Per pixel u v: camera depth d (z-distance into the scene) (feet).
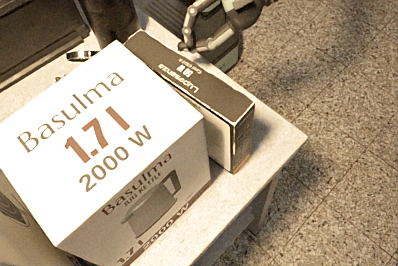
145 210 1.451
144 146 1.245
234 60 5.206
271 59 5.506
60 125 1.308
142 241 1.680
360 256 4.034
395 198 4.331
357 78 5.229
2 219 1.217
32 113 1.342
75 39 2.508
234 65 5.497
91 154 1.241
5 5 1.994
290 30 5.770
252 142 2.074
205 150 1.531
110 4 2.075
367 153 4.643
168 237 1.839
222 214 1.879
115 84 1.384
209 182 1.894
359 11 5.880
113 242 1.419
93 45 2.529
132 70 1.413
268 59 5.510
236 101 1.505
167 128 1.277
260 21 5.910
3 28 2.091
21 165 1.237
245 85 5.299
